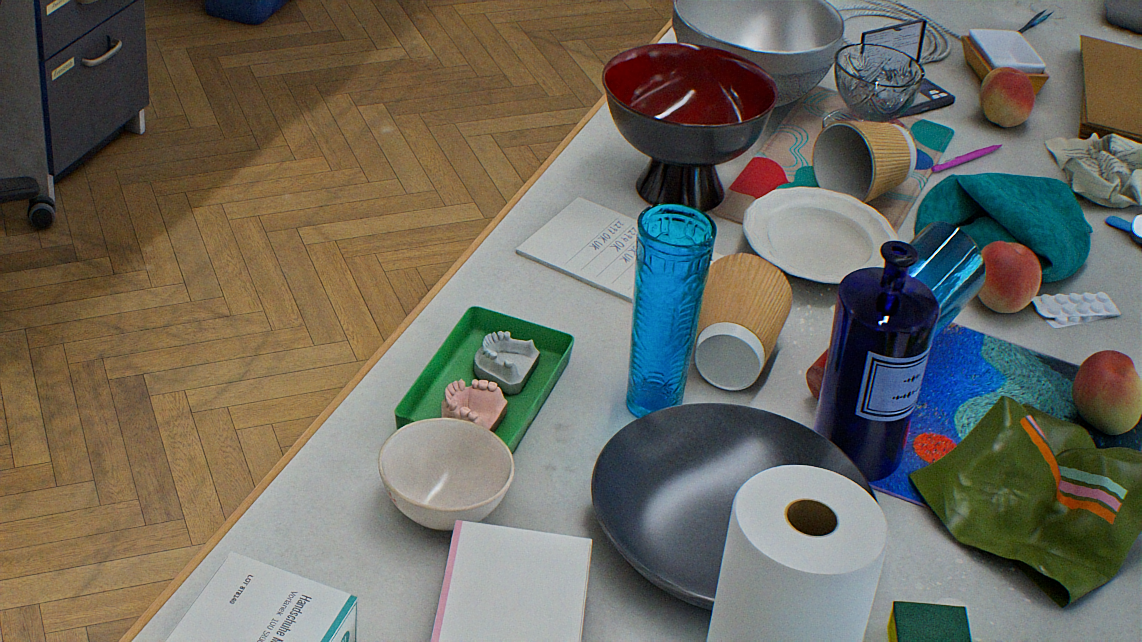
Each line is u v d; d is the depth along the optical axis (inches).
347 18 176.85
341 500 64.03
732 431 64.60
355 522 63.06
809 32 89.19
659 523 62.16
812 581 45.38
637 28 175.17
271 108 161.32
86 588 110.76
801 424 63.64
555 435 66.88
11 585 111.02
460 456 64.00
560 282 75.25
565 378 69.76
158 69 168.12
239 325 133.51
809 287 74.92
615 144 84.99
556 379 69.00
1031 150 85.19
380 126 158.35
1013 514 61.19
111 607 109.38
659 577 57.28
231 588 56.62
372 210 146.65
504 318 71.29
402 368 70.40
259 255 141.28
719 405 64.68
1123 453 60.97
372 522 63.05
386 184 150.05
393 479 62.93
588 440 66.62
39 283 138.53
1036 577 59.92
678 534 61.79
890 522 62.56
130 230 144.61
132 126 157.41
